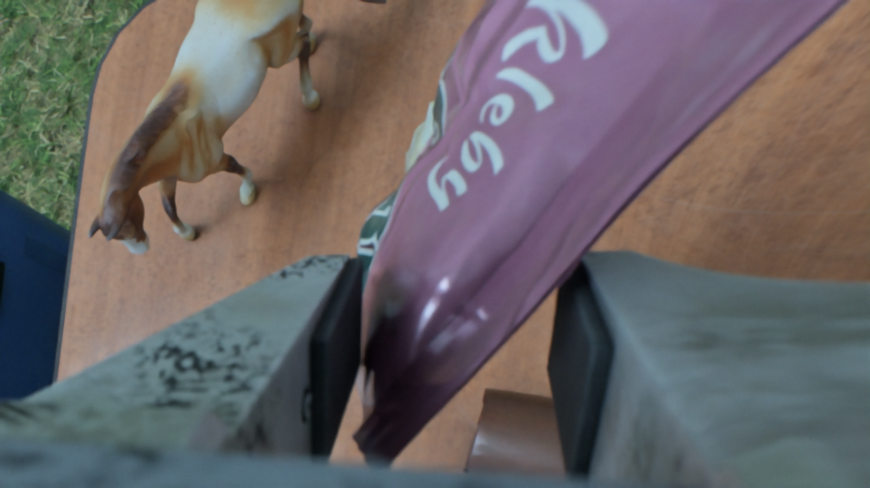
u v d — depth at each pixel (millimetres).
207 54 348
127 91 503
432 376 87
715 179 350
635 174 70
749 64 67
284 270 98
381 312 103
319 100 433
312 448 86
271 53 358
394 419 89
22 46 1415
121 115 507
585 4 86
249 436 58
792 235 342
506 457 242
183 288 492
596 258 84
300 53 394
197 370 67
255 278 466
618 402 62
